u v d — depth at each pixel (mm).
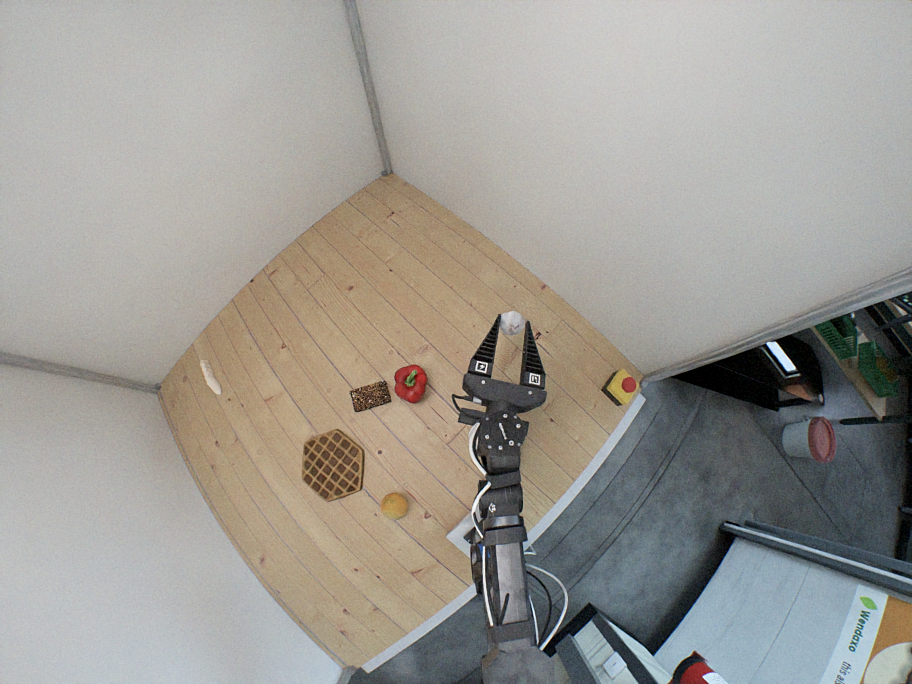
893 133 88
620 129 320
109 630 191
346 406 698
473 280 803
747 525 1083
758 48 128
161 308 581
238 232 664
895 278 132
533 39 286
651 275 481
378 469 651
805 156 156
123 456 436
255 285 812
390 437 675
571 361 730
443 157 689
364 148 794
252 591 489
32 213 219
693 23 150
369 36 454
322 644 485
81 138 226
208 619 338
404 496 631
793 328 267
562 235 604
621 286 570
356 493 631
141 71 236
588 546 1166
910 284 120
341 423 685
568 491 631
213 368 726
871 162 111
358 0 373
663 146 289
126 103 250
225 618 370
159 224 450
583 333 754
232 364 731
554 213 571
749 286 313
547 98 362
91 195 289
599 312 697
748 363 1033
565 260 659
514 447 330
